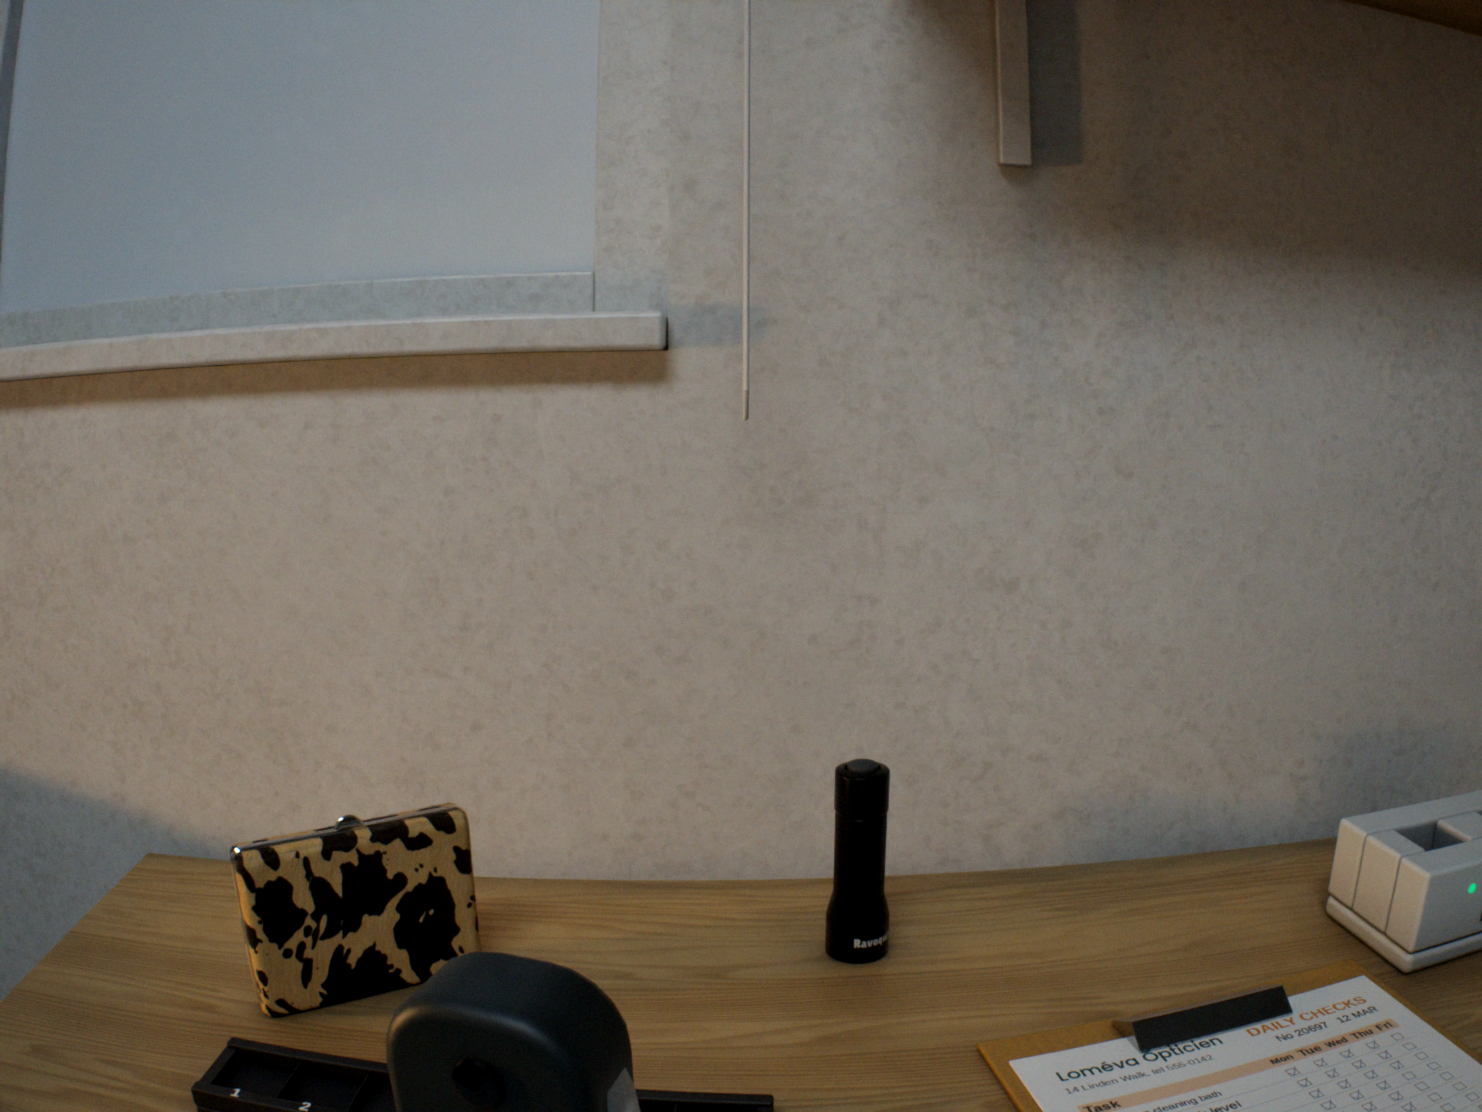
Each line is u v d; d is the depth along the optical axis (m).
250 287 0.777
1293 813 0.736
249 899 0.498
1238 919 0.621
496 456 0.674
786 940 0.626
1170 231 0.673
